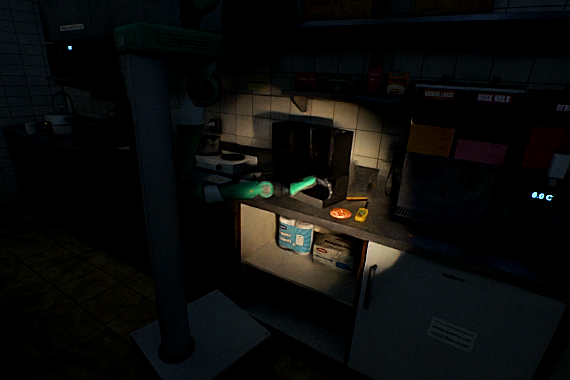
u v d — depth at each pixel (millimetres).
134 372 1574
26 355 1633
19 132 2827
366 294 1275
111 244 2497
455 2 1203
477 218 1252
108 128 2330
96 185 2354
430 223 1245
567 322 973
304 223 1776
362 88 1698
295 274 1643
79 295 2096
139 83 915
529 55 1289
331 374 1616
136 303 2052
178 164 1161
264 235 1912
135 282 2259
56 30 2055
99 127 2270
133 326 1863
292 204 1461
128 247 2358
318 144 1483
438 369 1262
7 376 1514
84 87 3001
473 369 1182
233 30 1415
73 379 1519
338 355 1592
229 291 1848
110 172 2190
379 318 1345
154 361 1303
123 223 2294
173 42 892
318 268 1704
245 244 1749
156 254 1128
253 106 2114
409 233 1228
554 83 1272
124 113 2582
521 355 1074
